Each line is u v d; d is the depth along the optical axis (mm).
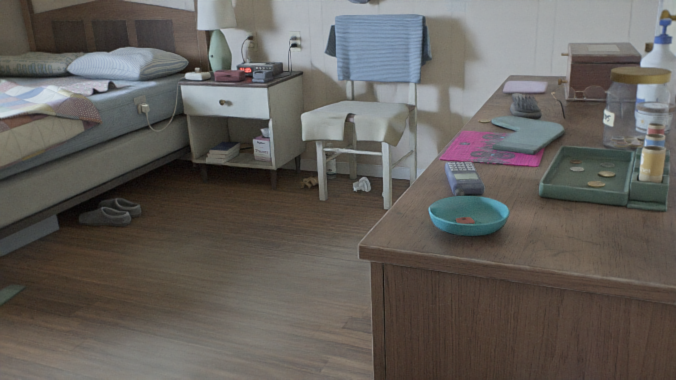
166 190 3564
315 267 2569
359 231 2898
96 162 3030
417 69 3189
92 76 3615
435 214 840
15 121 2588
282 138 3454
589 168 1032
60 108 2759
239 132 3870
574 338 741
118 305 2341
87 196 3003
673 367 707
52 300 2399
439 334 811
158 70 3502
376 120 2987
